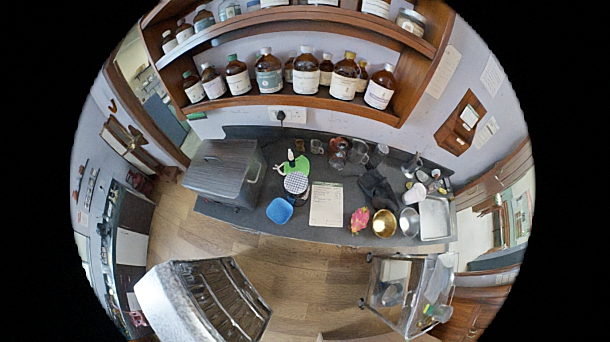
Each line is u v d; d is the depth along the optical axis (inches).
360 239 21.49
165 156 49.50
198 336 8.78
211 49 10.61
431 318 10.95
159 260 42.12
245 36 9.55
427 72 5.73
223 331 14.27
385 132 23.26
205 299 18.68
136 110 19.80
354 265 47.90
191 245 48.89
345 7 5.11
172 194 59.12
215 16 5.01
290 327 36.37
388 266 35.71
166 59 5.37
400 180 26.08
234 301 27.33
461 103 8.75
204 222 53.98
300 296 43.00
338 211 23.47
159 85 43.11
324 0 3.20
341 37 9.61
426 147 22.40
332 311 39.72
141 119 24.62
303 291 43.94
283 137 30.03
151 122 32.11
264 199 24.34
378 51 9.91
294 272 47.23
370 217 23.00
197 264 26.06
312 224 22.60
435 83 9.52
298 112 22.04
